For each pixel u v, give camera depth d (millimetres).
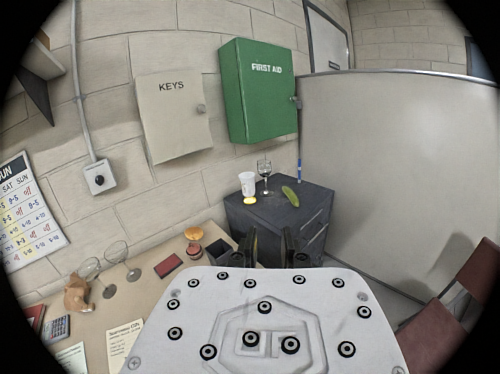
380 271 883
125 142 487
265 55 587
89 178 397
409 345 289
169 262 553
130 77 426
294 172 1198
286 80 703
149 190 590
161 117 482
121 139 472
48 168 305
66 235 379
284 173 1121
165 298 56
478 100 242
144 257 587
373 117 680
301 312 50
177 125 527
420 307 648
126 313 353
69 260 390
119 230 534
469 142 331
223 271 75
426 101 443
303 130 1058
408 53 1003
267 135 721
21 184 227
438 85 370
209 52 575
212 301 56
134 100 462
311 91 897
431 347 230
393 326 632
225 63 589
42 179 293
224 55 574
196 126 574
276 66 641
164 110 481
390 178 709
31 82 149
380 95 607
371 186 814
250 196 740
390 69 511
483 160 289
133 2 304
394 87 537
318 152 1030
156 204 623
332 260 1276
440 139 445
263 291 62
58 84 259
